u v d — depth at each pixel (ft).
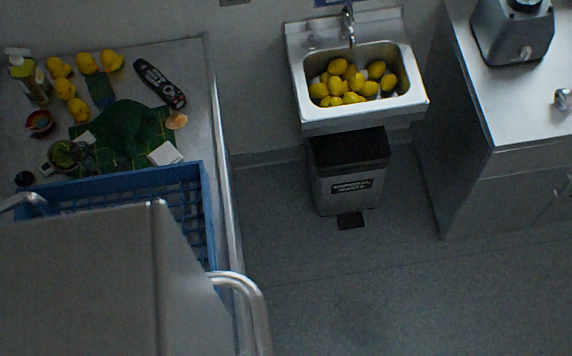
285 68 7.004
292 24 6.277
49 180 5.530
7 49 5.332
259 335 3.083
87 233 1.981
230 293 4.995
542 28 5.572
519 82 5.846
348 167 7.089
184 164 5.186
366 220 8.495
